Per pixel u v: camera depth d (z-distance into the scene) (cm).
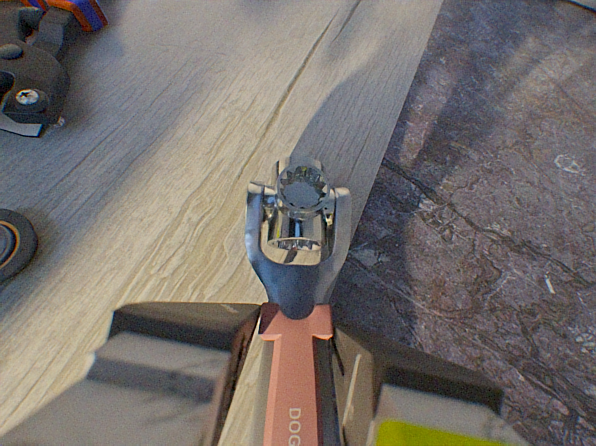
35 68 12.2
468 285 13.4
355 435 5.5
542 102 19.1
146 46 15.7
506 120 18.0
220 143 14.1
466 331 12.6
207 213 12.6
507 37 21.3
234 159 13.8
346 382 6.8
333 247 10.2
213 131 14.3
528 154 17.1
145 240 11.8
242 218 12.8
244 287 11.7
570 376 12.5
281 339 8.4
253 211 9.7
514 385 12.0
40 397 9.5
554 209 15.9
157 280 11.3
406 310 12.5
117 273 11.2
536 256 14.5
